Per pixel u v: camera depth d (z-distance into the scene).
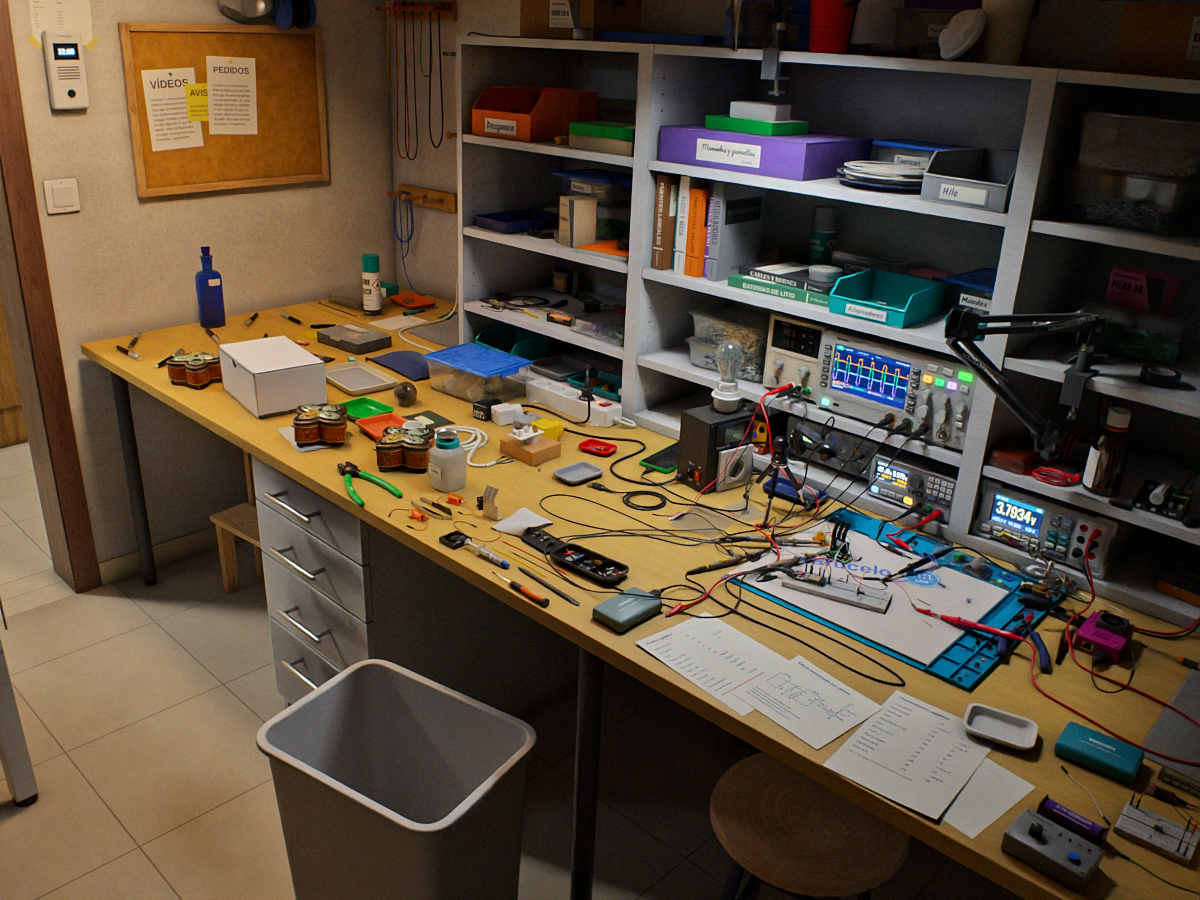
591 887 1.761
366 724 1.828
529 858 2.031
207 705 2.440
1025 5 1.536
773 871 1.401
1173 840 1.093
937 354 1.753
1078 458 1.694
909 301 1.754
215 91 2.730
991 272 1.897
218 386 2.381
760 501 1.907
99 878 1.918
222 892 1.907
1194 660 1.450
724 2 2.239
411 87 3.078
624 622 1.462
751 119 1.944
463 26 2.847
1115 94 1.670
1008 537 1.607
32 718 2.354
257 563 3.001
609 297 2.690
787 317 1.951
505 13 2.719
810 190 1.801
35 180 2.474
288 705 2.420
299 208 3.048
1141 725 1.302
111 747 2.276
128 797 2.130
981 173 1.811
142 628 2.735
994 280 1.830
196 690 2.492
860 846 1.451
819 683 1.367
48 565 3.024
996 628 1.465
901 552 1.706
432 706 1.751
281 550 2.112
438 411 2.284
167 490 3.005
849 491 1.913
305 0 2.766
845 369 1.868
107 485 2.859
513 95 2.462
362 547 1.924
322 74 2.943
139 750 2.273
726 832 1.469
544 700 2.505
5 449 3.823
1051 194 1.579
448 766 1.774
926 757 1.230
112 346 2.642
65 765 2.211
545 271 2.761
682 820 2.150
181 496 3.045
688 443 1.930
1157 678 1.405
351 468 1.940
